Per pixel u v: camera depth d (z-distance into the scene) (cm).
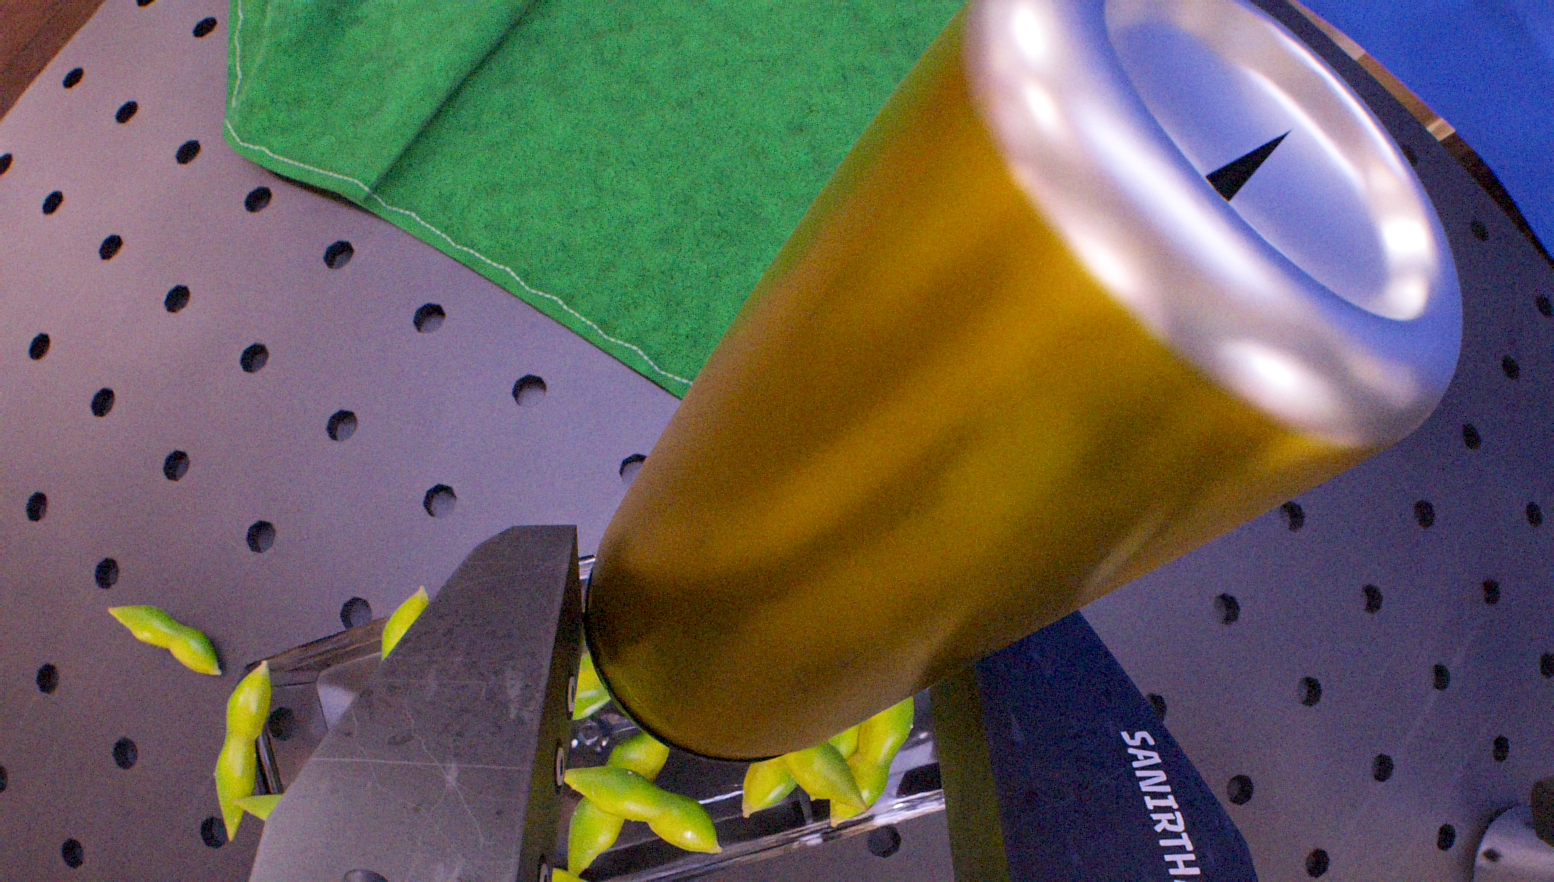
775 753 17.2
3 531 33.7
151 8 31.0
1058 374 7.2
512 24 32.9
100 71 31.1
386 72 32.2
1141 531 8.8
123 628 35.1
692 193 35.3
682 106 34.8
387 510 36.0
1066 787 13.9
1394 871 42.5
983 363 7.6
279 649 36.1
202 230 33.3
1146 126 5.9
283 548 35.6
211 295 33.8
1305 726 41.1
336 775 12.8
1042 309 6.9
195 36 32.0
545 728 14.1
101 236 32.6
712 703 15.2
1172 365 6.7
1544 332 40.5
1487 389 40.4
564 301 35.4
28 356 32.9
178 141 32.5
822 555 10.7
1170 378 6.8
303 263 34.2
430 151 33.8
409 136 32.5
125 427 34.0
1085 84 5.9
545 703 14.0
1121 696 15.1
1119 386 7.1
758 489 10.8
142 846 36.2
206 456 34.7
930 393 8.2
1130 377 6.9
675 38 34.3
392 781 12.9
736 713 15.2
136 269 33.1
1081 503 8.5
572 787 29.2
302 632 36.1
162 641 34.4
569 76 34.1
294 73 31.0
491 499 36.4
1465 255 39.6
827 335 8.8
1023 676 15.1
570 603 16.0
